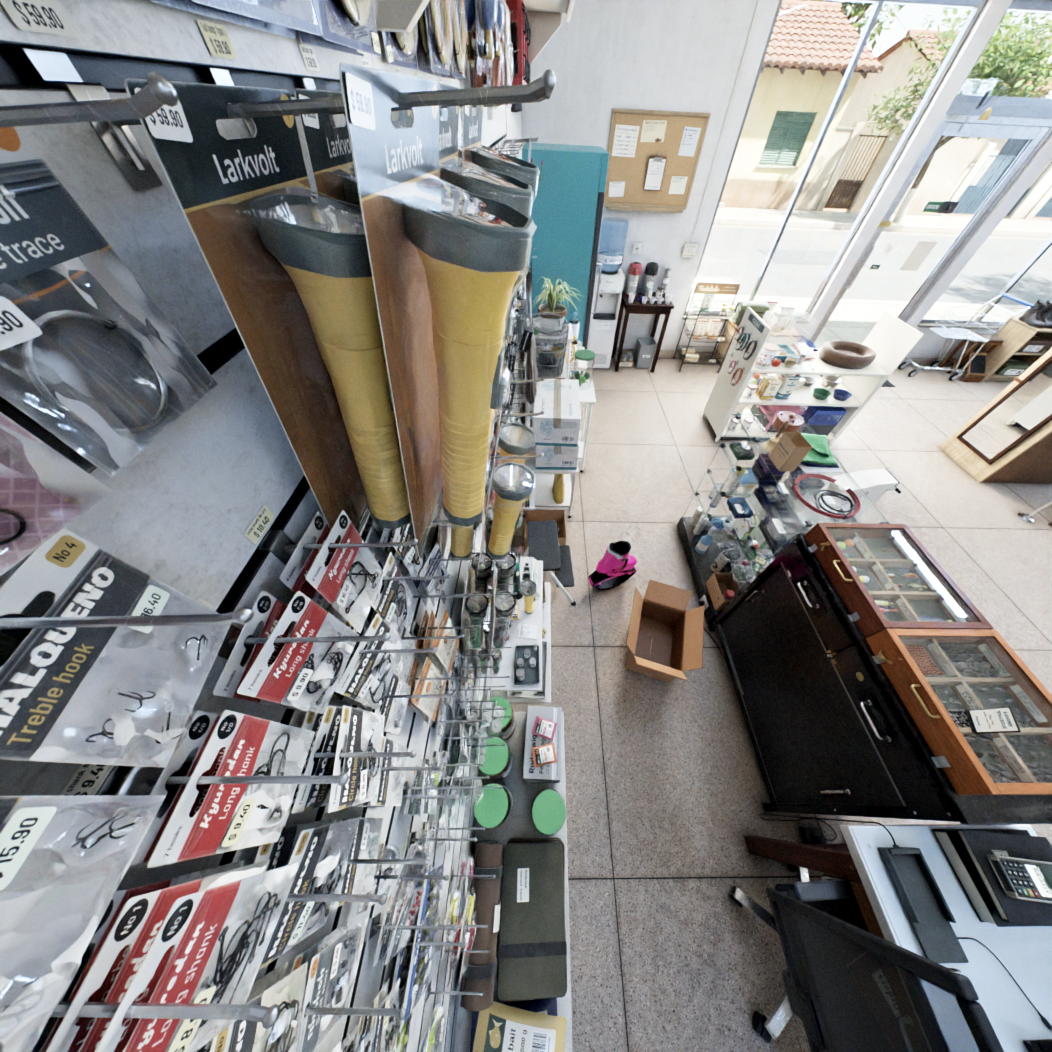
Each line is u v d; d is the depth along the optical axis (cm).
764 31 262.7
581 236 263.8
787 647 152.0
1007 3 253.7
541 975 91.8
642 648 209.4
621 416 366.7
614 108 290.6
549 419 202.6
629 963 132.5
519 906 99.5
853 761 118.2
